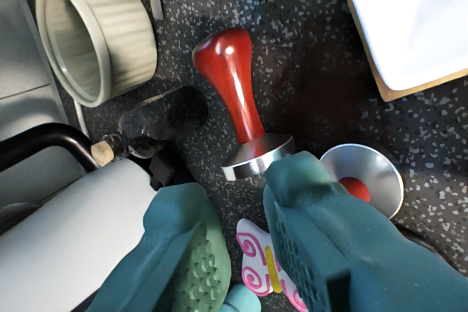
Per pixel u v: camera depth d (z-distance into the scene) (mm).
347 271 51
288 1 190
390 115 182
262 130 210
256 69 224
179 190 81
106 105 376
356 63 181
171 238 74
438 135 171
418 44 129
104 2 240
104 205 284
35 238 254
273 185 77
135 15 256
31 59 408
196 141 301
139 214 292
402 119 179
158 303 57
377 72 142
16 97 404
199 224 78
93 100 279
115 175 309
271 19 201
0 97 390
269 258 283
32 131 287
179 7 244
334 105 199
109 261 267
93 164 324
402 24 129
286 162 79
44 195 465
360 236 60
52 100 443
